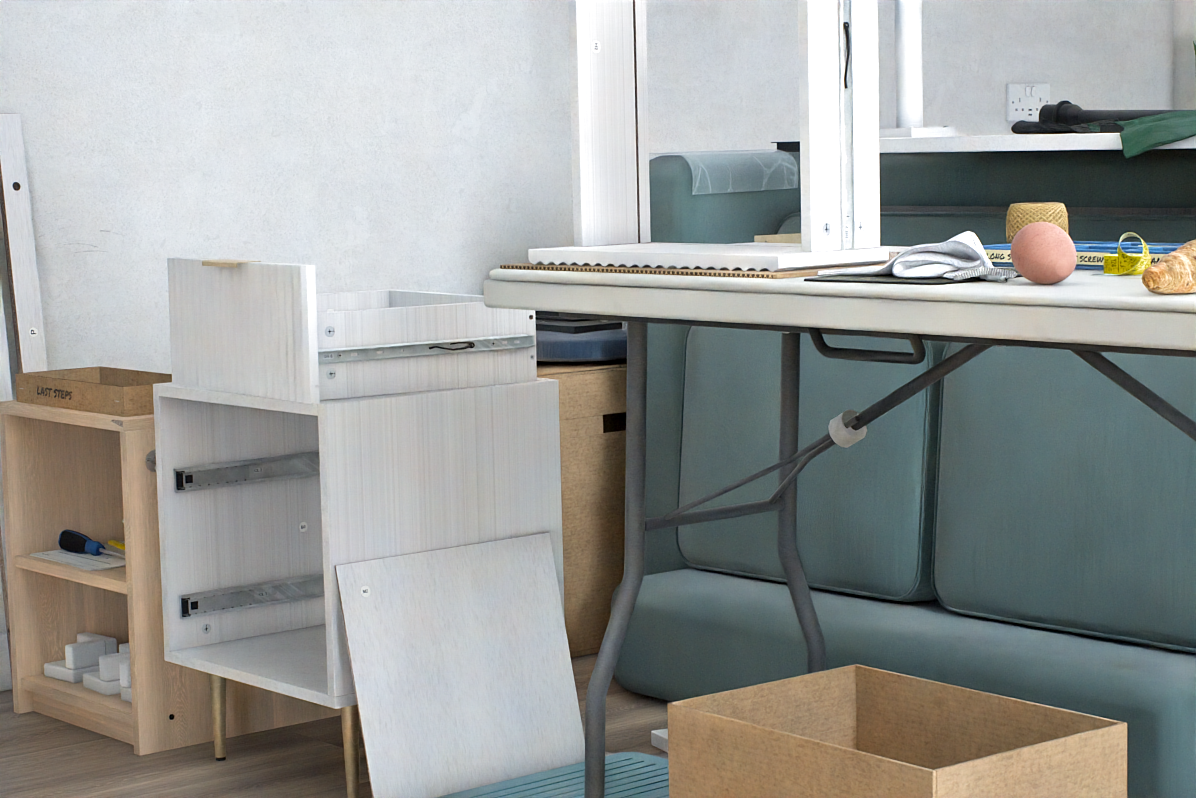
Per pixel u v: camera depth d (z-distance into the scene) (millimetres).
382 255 4573
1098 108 5885
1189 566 3258
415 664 3310
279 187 4418
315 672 3427
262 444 3674
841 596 3767
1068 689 3261
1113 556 3348
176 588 3595
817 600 3740
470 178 4692
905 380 3653
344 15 4484
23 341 4046
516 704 3403
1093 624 3393
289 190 4432
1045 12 5738
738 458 3905
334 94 4481
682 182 4054
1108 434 3355
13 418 3911
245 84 4359
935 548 3622
